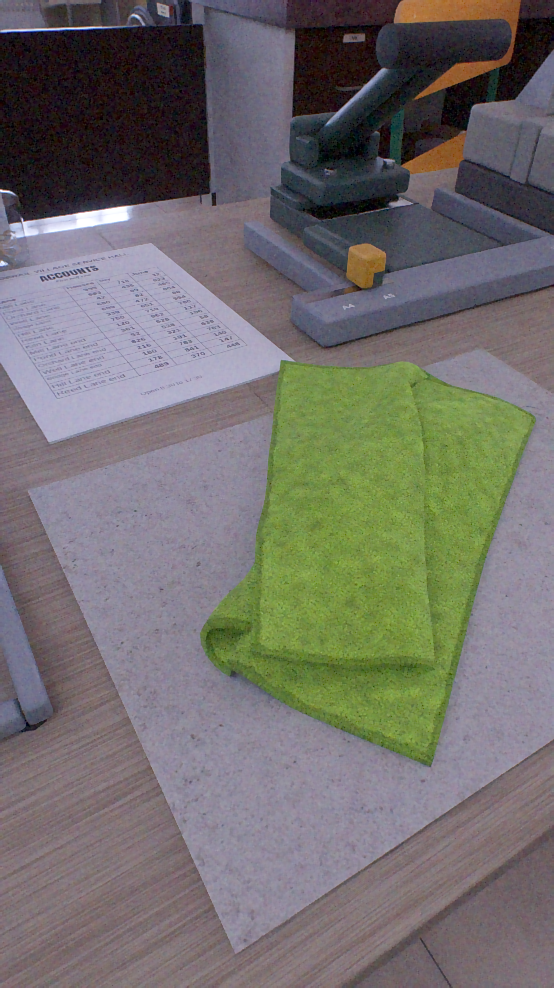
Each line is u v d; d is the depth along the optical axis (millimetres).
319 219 719
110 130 2558
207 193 2911
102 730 301
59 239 730
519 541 396
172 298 624
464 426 451
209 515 404
